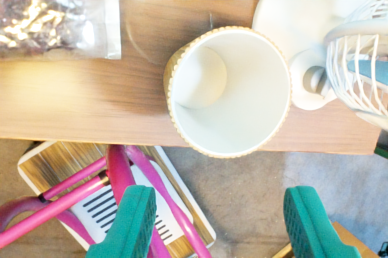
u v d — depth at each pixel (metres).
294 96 0.337
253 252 1.742
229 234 1.654
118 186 0.564
